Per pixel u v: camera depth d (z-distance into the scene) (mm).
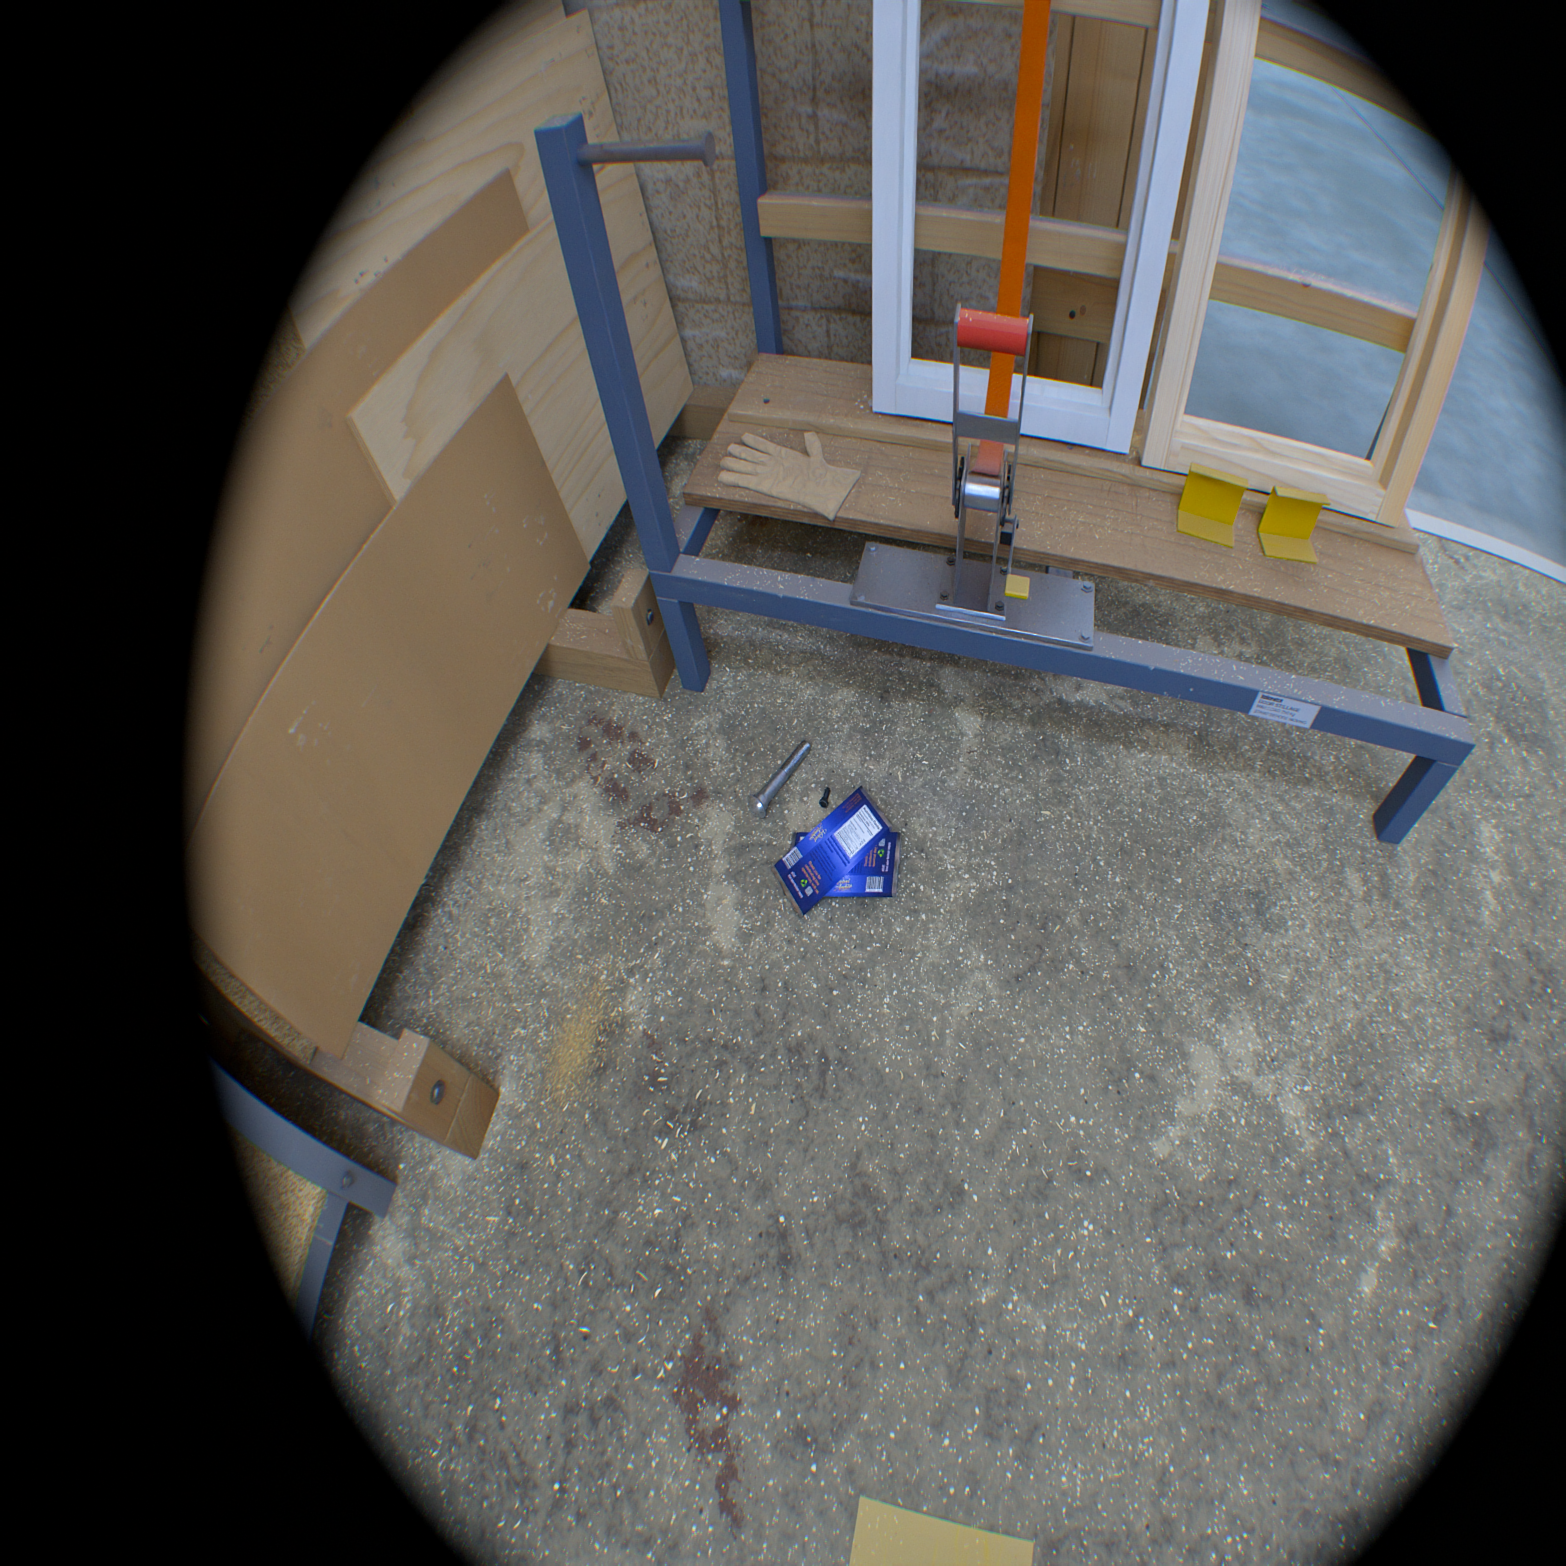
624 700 1096
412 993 845
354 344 682
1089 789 1018
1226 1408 640
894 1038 834
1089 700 1104
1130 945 896
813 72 1018
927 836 975
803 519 991
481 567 907
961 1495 609
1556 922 905
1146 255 879
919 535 966
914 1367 666
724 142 1114
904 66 820
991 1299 697
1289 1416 631
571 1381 646
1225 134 763
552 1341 663
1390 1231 715
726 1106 791
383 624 758
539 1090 793
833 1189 750
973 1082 809
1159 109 793
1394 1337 659
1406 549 966
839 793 1010
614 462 1192
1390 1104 788
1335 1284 692
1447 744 824
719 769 1030
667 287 1318
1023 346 624
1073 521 974
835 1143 774
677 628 1012
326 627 681
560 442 1048
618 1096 793
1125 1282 703
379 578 746
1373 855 965
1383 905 924
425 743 837
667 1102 792
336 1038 719
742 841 968
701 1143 770
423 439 791
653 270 1239
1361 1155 760
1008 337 622
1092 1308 692
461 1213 719
